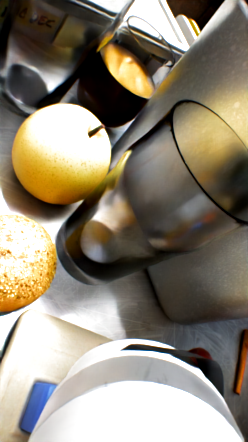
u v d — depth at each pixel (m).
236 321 0.379
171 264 0.284
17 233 0.213
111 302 0.279
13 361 0.192
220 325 0.357
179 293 0.280
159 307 0.312
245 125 0.215
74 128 0.228
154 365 0.104
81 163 0.234
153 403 0.082
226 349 0.346
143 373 0.098
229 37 0.218
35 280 0.211
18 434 0.179
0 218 0.217
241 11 0.209
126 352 0.114
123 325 0.276
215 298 0.250
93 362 0.113
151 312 0.303
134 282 0.306
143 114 0.295
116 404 0.082
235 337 0.365
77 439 0.072
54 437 0.077
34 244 0.218
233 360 0.345
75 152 0.229
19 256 0.207
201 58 0.237
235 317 0.251
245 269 0.226
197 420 0.080
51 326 0.217
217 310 0.253
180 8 2.133
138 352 0.114
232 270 0.235
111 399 0.084
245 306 0.233
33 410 0.178
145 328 0.290
